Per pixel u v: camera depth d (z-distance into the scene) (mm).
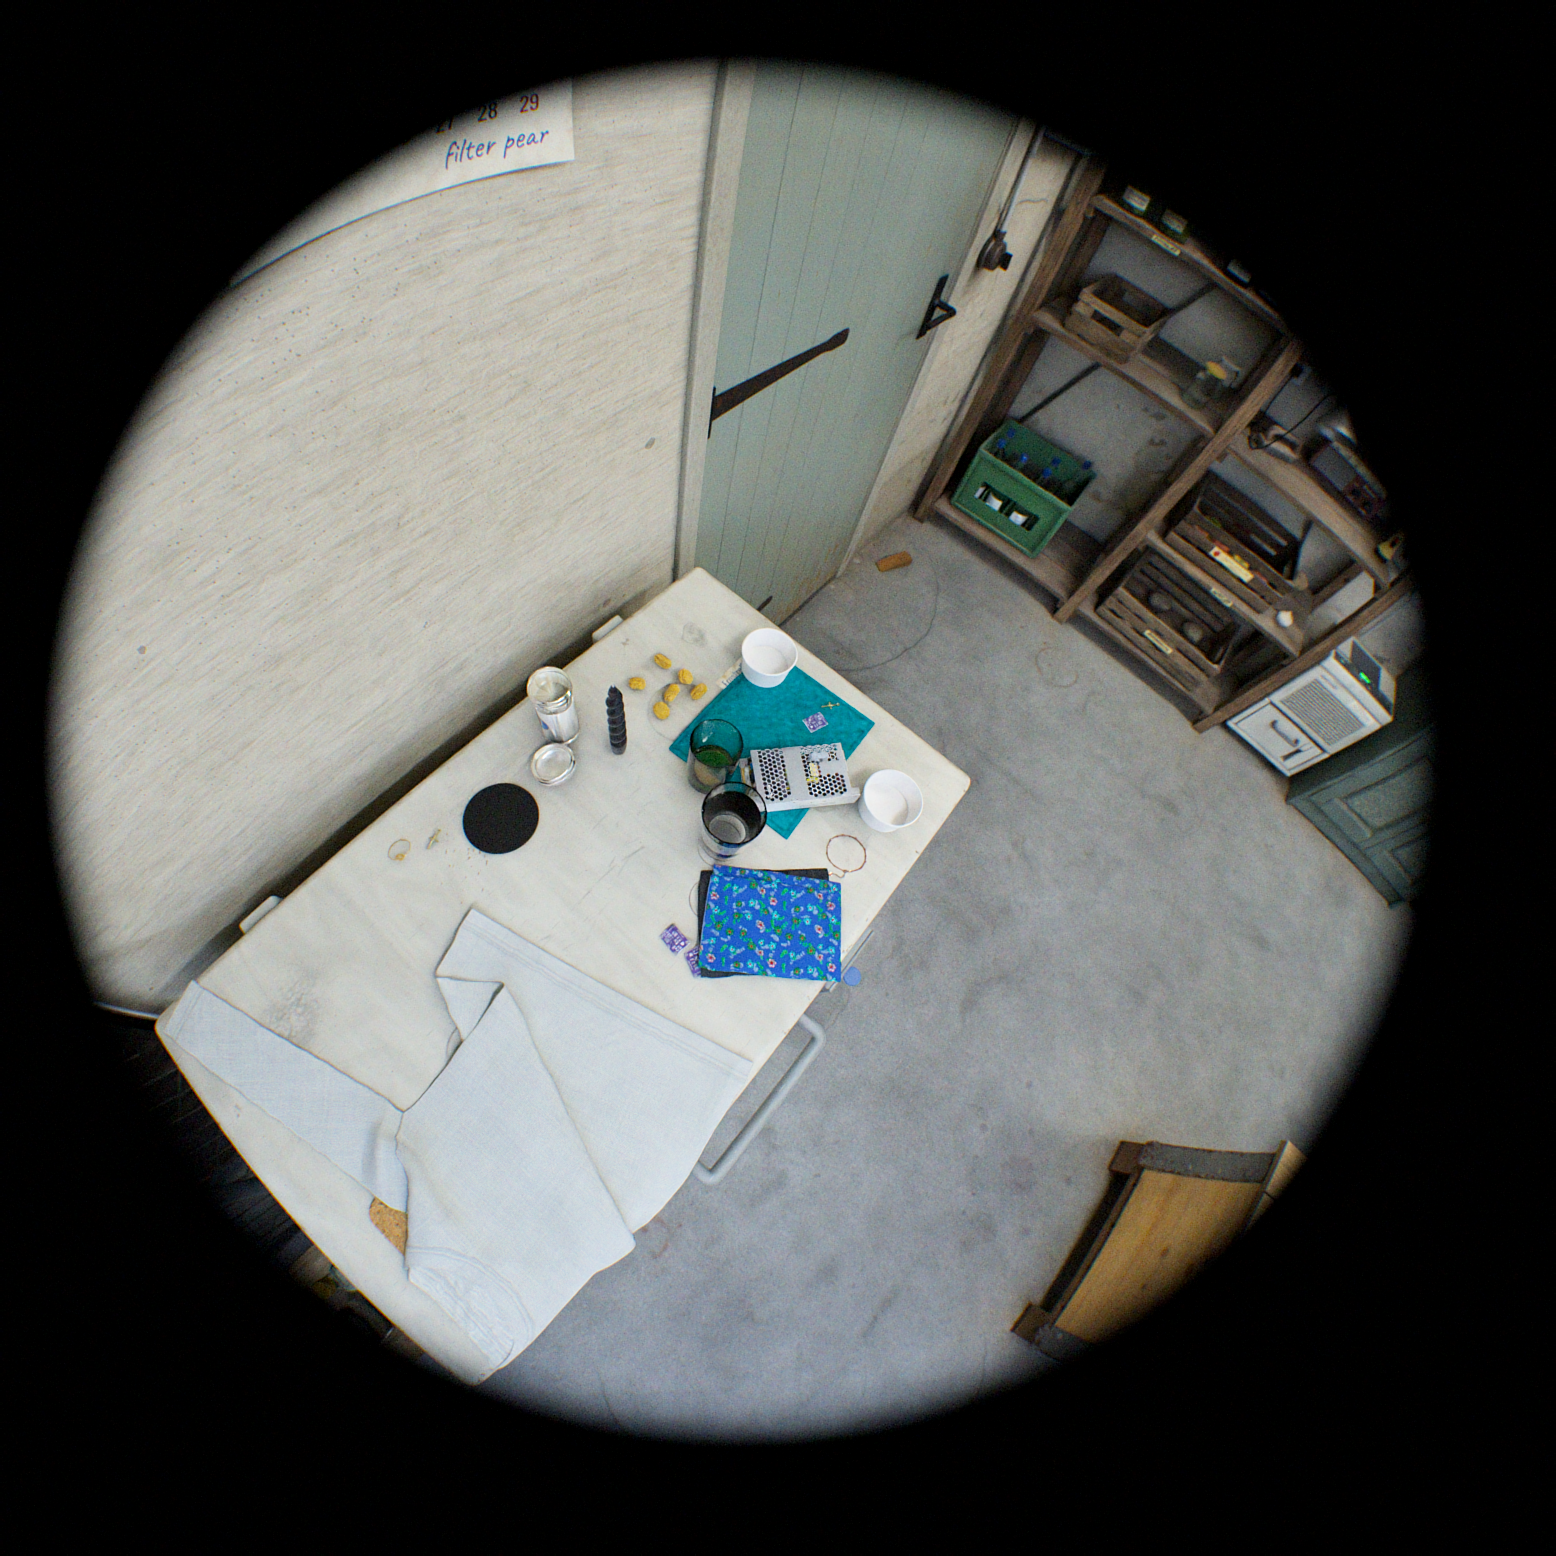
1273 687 1843
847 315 1045
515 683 1029
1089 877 1843
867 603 2183
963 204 1055
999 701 2081
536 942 742
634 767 859
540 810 813
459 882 758
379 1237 577
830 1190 1389
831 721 932
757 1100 1458
